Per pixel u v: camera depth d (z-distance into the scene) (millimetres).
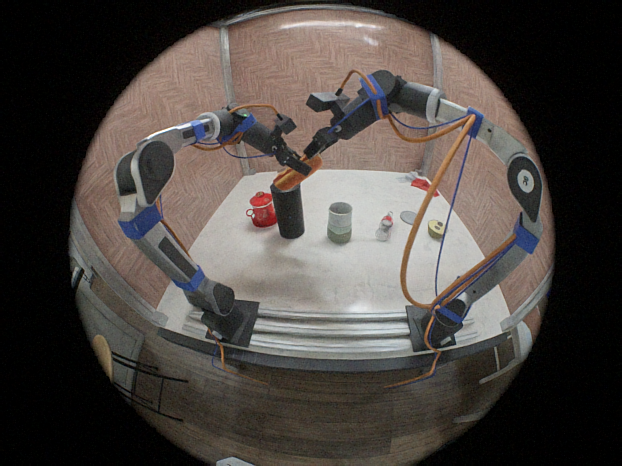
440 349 369
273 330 435
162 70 310
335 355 399
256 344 406
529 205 111
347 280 553
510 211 405
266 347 412
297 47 625
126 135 304
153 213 190
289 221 631
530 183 99
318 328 432
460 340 357
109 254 313
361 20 447
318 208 831
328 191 938
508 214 418
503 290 432
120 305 1236
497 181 455
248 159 1124
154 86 323
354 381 902
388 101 233
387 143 981
